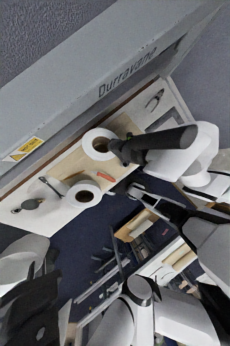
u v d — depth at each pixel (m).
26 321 0.159
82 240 1.559
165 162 0.130
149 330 0.208
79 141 0.393
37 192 0.409
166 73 0.378
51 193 0.425
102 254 1.767
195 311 0.229
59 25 0.227
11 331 0.151
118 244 1.797
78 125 0.292
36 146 0.188
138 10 0.140
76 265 1.683
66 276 1.698
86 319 1.031
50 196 0.427
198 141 0.118
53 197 0.432
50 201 0.434
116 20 0.137
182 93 0.467
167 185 1.681
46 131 0.170
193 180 0.210
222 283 0.229
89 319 1.061
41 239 0.279
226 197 0.251
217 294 0.259
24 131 0.147
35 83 0.135
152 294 0.257
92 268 1.807
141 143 0.141
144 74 0.298
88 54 0.140
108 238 1.690
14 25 0.187
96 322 2.175
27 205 0.371
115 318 0.200
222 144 0.558
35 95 0.139
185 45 0.293
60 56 0.134
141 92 0.399
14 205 0.401
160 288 0.279
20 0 0.171
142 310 0.220
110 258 1.570
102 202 1.448
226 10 0.253
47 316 0.162
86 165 0.427
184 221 0.404
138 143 0.146
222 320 0.229
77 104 0.164
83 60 0.141
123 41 0.146
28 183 0.390
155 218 1.540
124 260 1.278
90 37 0.136
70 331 2.229
